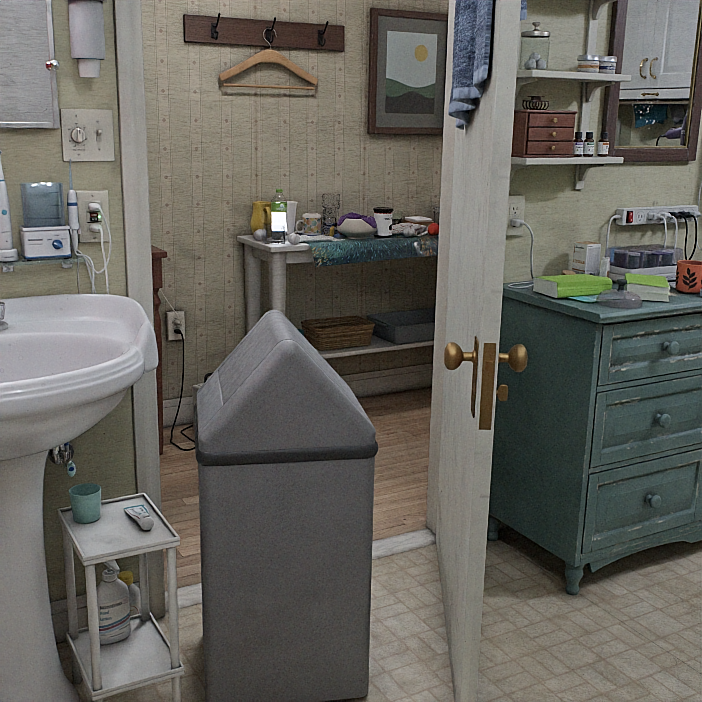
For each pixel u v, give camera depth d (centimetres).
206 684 194.9
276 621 192.5
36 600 182.6
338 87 379.4
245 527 185.5
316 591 192.3
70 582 199.8
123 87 197.8
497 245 163.6
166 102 345.6
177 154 352.5
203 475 181.6
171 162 352.1
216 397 191.1
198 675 210.7
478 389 170.9
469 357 174.7
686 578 259.7
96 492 191.0
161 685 206.8
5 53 184.0
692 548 278.0
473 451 176.1
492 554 271.9
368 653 199.9
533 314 247.8
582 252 267.4
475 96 180.7
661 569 264.6
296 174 379.4
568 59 258.0
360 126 388.8
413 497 311.7
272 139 370.4
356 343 380.7
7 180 192.3
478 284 175.6
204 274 369.9
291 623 193.3
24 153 192.7
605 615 239.5
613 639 228.4
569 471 241.9
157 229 355.8
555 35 253.7
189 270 366.3
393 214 395.7
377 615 237.5
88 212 200.8
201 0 343.0
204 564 187.1
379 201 402.3
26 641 181.9
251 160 368.1
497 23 156.7
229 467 181.4
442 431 262.2
